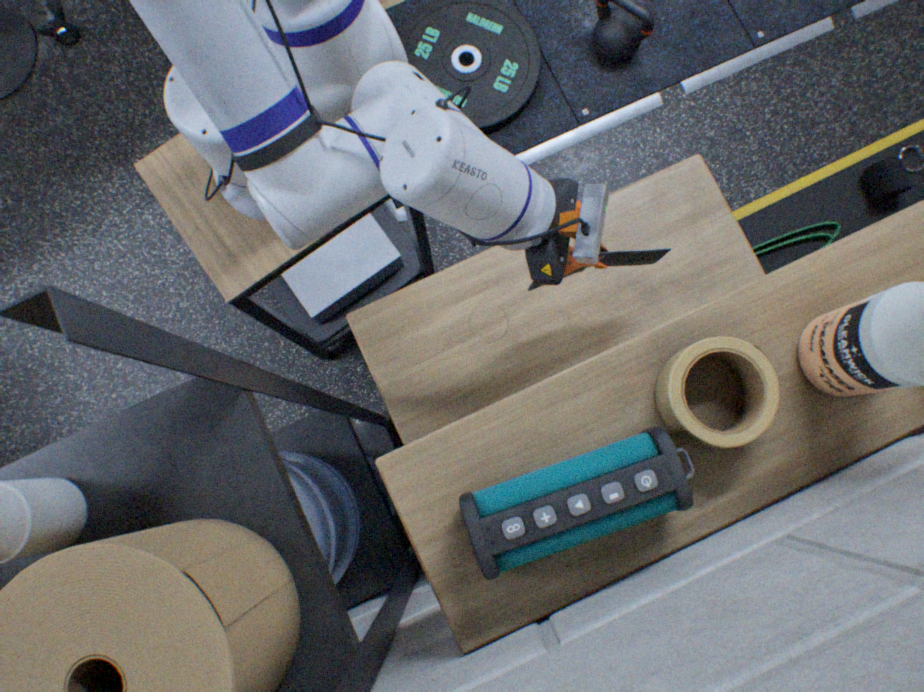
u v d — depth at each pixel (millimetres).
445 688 579
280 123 723
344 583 1270
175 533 583
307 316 1898
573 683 465
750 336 678
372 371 1121
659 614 517
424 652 727
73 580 498
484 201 719
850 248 688
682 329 679
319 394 1124
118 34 2181
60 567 499
